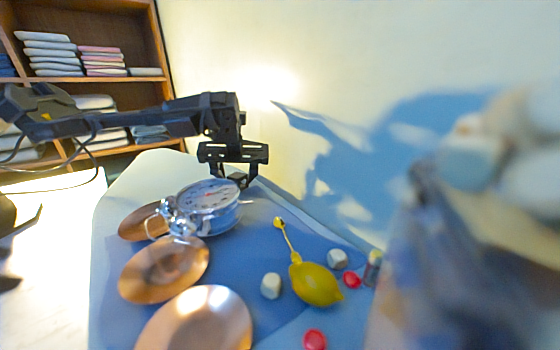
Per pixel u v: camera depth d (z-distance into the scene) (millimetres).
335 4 313
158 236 374
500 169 102
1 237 428
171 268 311
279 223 408
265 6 428
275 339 232
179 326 240
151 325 233
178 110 290
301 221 415
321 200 458
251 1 457
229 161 419
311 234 382
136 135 1120
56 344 264
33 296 320
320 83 374
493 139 99
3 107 301
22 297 318
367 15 283
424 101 259
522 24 186
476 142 100
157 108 335
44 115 330
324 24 336
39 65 845
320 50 355
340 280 299
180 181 565
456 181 106
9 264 372
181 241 314
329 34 334
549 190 63
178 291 270
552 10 172
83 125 338
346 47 318
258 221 415
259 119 563
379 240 368
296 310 259
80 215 500
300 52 390
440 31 230
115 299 269
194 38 749
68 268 366
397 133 295
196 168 642
